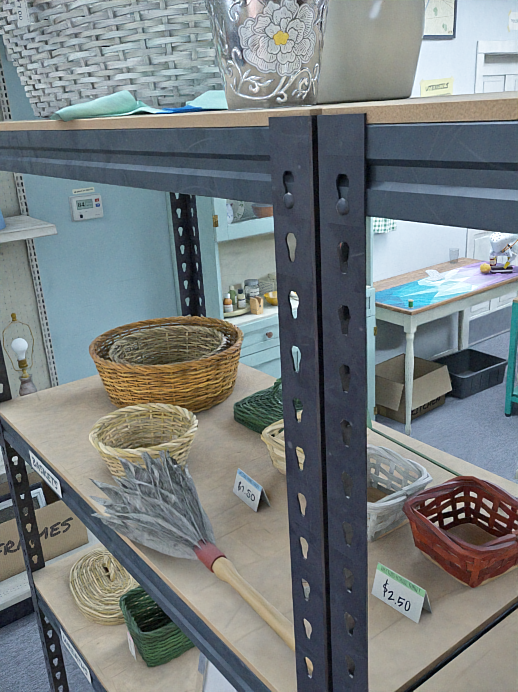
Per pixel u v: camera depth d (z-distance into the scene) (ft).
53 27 2.542
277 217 1.407
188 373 3.637
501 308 17.122
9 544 8.382
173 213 4.515
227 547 2.623
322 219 1.297
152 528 2.473
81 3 2.387
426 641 2.119
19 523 4.293
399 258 13.901
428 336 15.127
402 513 2.640
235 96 1.633
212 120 1.520
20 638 8.257
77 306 9.858
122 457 2.990
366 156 1.175
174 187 1.724
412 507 2.473
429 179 1.094
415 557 2.502
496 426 12.694
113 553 2.905
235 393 4.021
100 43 2.450
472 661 2.036
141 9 2.325
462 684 1.960
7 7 2.724
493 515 2.558
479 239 15.886
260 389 4.056
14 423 3.808
